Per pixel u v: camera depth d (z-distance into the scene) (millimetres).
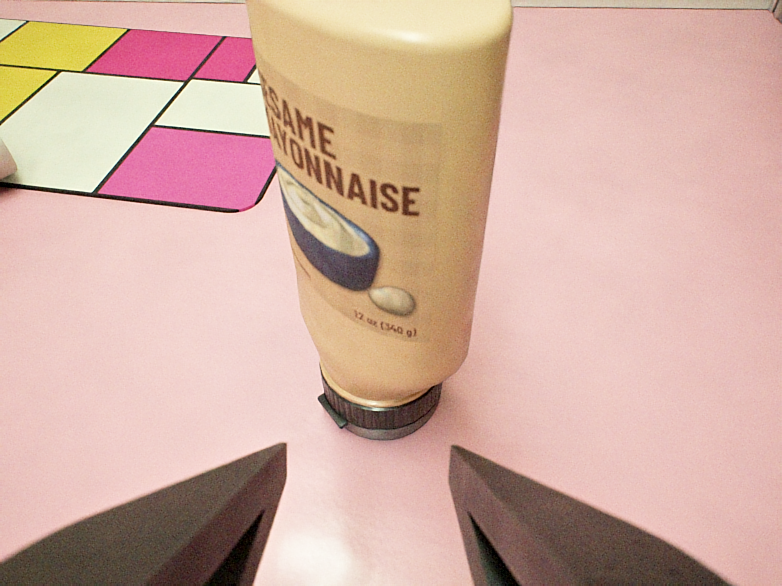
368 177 139
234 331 286
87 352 278
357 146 134
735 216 340
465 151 131
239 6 540
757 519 223
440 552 216
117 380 267
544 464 239
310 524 223
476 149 133
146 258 320
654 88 437
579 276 309
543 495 105
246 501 109
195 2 546
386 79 119
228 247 325
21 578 69
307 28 121
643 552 82
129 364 273
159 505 94
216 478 109
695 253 320
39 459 242
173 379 267
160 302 299
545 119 410
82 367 272
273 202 351
